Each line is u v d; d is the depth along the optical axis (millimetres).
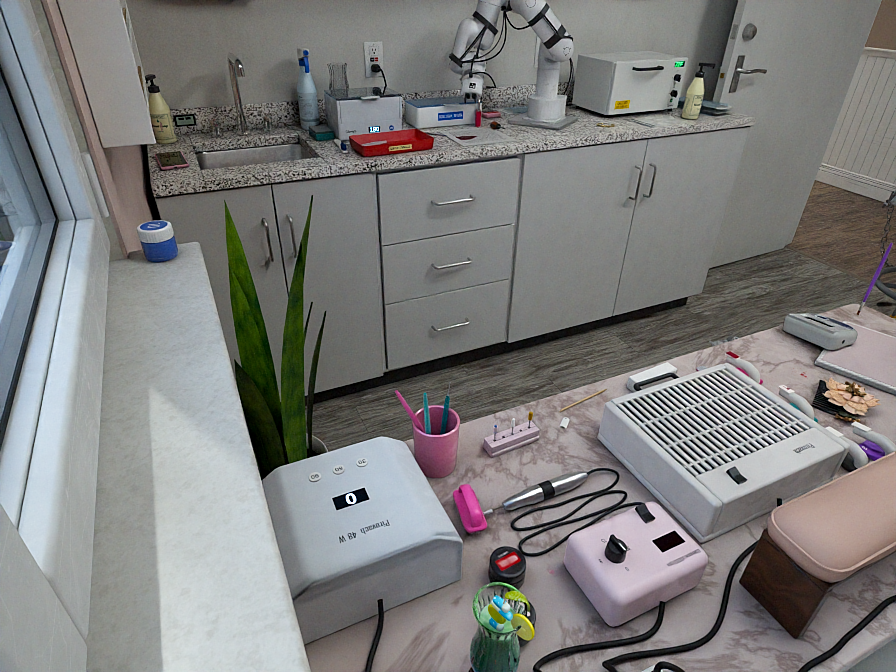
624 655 612
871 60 4005
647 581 631
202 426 521
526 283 2198
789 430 824
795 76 2703
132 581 390
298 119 2032
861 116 4141
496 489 815
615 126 2100
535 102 2068
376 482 691
